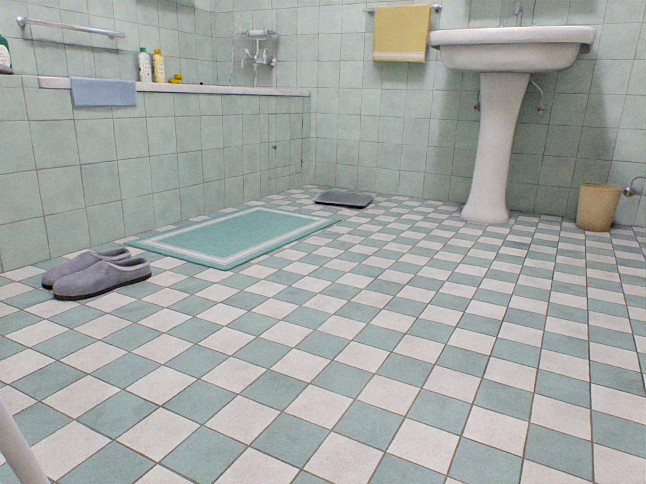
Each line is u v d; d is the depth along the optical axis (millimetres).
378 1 2518
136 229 1838
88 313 1181
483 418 837
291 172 2797
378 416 834
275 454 738
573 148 2264
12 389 875
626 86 2102
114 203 1727
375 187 2810
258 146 2458
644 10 2003
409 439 780
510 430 809
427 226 2097
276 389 901
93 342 1047
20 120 1386
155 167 1869
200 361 986
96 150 1624
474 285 1442
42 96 1430
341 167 2883
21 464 617
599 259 1724
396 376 956
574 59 1864
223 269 1486
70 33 2214
